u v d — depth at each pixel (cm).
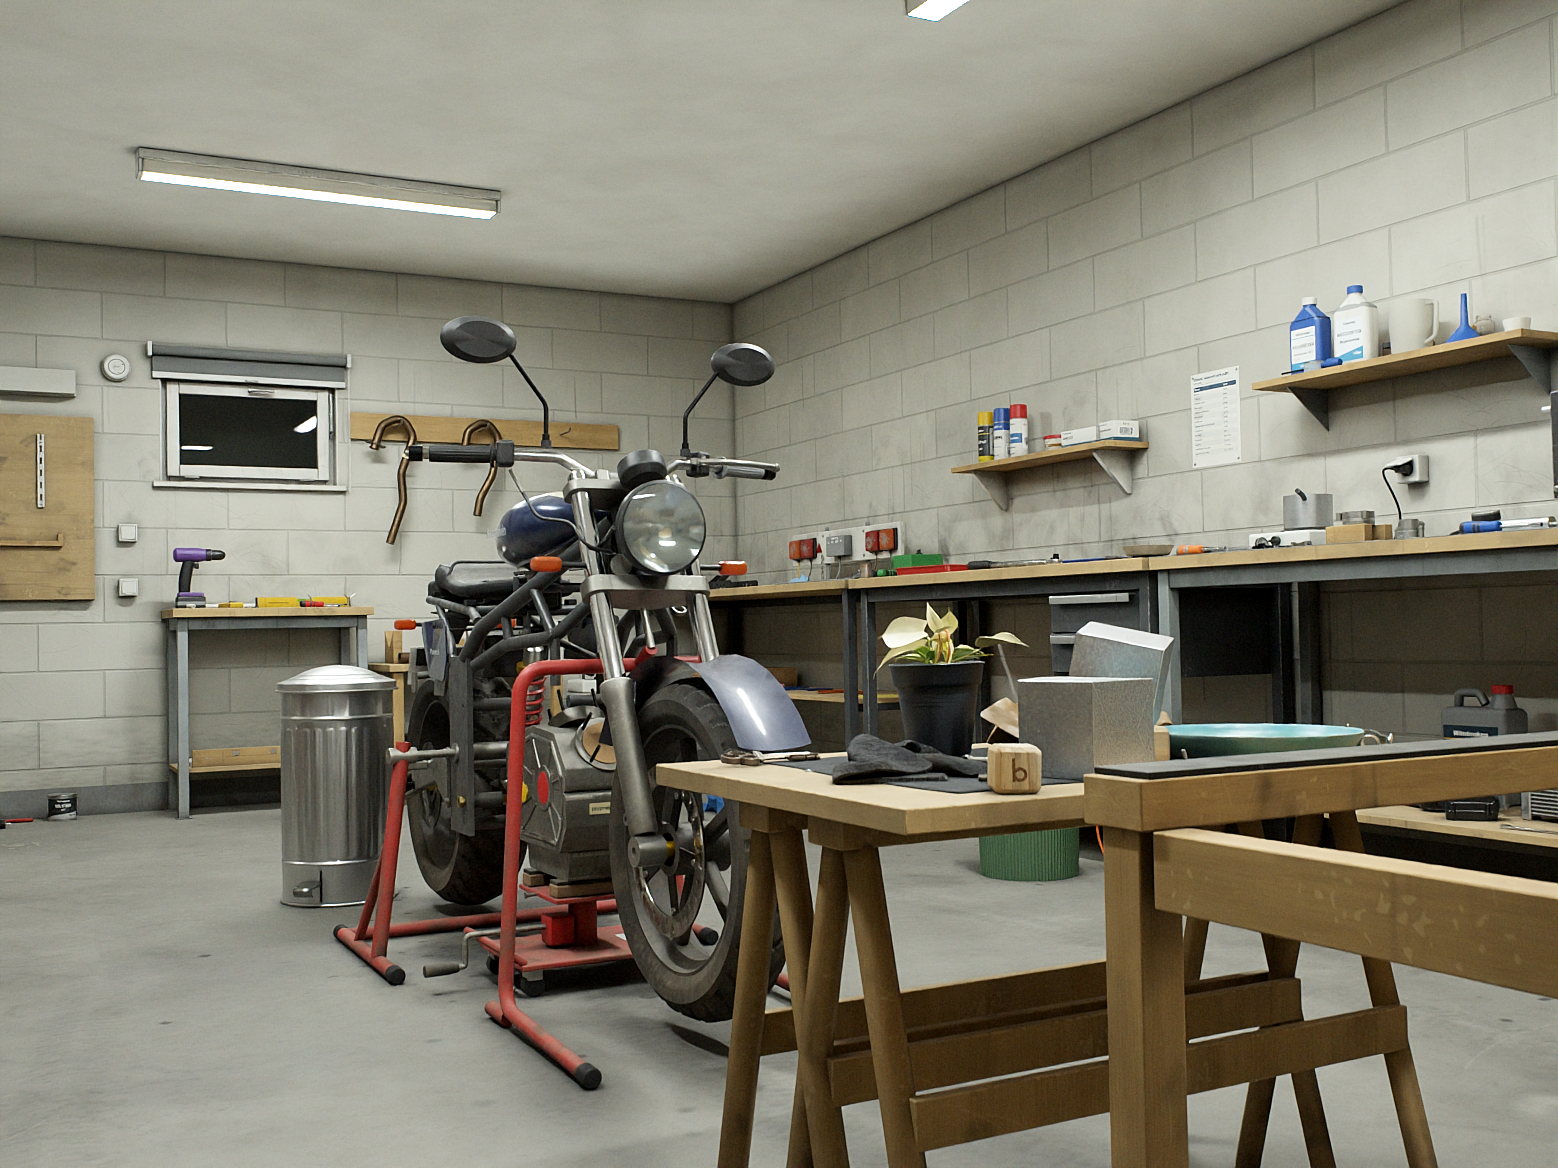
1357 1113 221.0
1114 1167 121.5
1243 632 444.0
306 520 677.3
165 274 652.8
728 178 563.4
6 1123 228.3
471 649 328.7
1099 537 526.4
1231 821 121.6
